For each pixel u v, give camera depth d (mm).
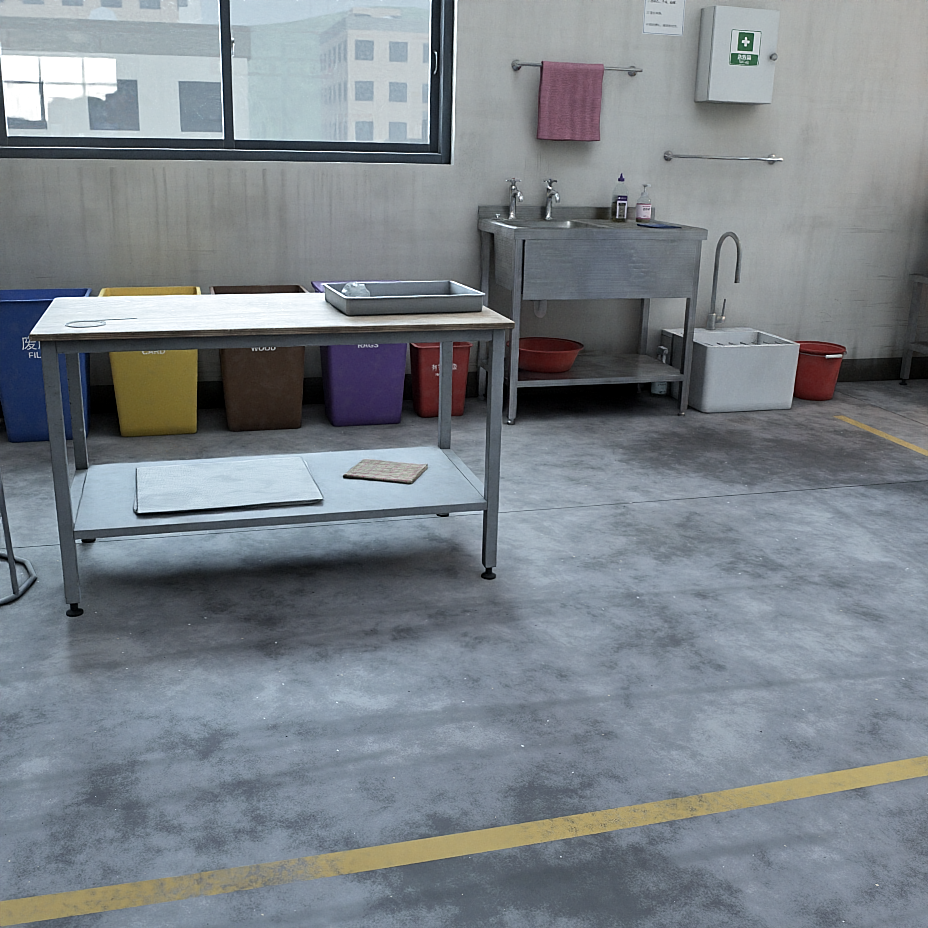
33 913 1596
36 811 1844
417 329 2612
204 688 2284
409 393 4904
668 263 4473
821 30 4923
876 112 5132
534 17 4541
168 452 4000
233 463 3071
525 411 4758
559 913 1633
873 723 2205
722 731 2165
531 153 4720
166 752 2039
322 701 2245
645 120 4820
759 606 2770
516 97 4625
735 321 5265
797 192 5144
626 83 4742
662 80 4784
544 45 4589
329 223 4568
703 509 3514
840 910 1649
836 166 5160
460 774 1995
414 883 1693
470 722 2178
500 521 3354
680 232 4439
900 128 5195
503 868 1735
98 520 2619
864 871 1742
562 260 4338
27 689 2255
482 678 2360
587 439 4326
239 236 4480
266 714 2187
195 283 4488
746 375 4799
